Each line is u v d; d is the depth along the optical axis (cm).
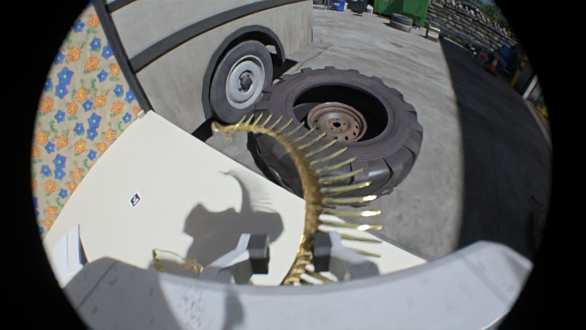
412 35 348.1
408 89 189.4
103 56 37.8
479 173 120.8
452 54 303.6
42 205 29.5
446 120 159.7
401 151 94.5
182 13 64.5
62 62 24.7
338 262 8.6
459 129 152.3
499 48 300.1
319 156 93.5
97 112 45.3
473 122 159.9
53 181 33.6
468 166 125.9
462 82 217.9
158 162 49.0
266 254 9.6
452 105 176.3
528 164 120.3
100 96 44.0
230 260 8.1
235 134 153.5
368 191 94.9
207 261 33.8
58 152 33.9
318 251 9.1
